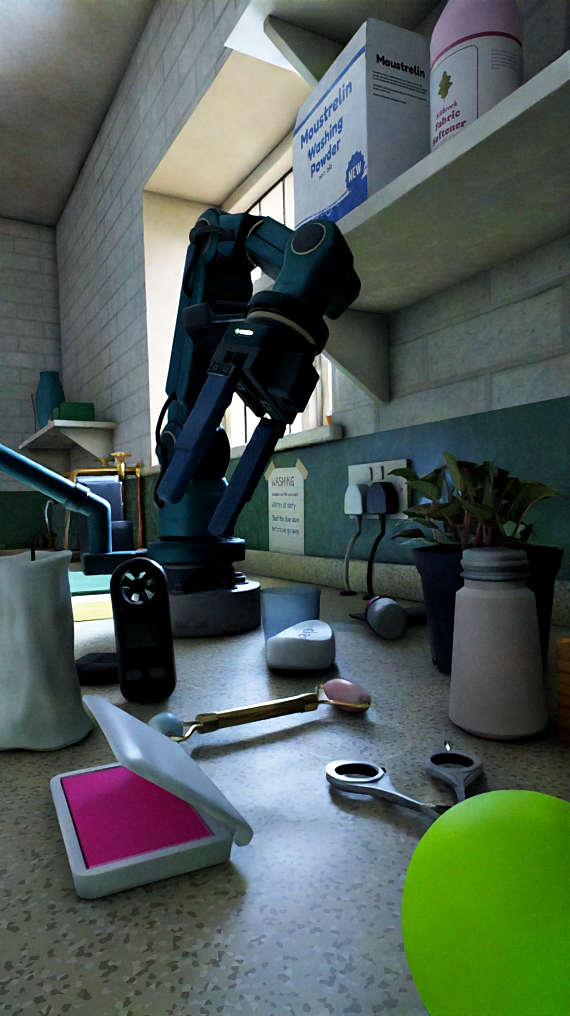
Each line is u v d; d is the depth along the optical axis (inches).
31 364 120.95
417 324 35.95
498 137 20.18
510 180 22.83
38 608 14.85
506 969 5.37
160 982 7.58
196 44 61.22
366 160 28.99
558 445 28.34
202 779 10.92
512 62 24.73
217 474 29.88
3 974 7.83
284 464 49.61
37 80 82.22
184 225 79.64
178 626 27.41
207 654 24.32
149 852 9.68
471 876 5.83
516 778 12.77
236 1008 7.16
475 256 29.61
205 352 27.91
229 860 10.07
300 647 20.36
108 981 7.63
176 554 28.04
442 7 33.68
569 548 28.05
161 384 78.37
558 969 5.26
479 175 22.40
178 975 7.68
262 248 24.29
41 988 7.58
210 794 10.21
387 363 38.08
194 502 28.42
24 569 14.75
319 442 43.85
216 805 9.98
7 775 13.62
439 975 5.75
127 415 86.28
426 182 22.73
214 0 57.39
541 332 28.92
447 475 34.32
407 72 29.79
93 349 101.16
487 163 21.65
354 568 40.89
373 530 40.12
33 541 15.61
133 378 83.25
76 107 87.46
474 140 20.59
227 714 15.38
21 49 77.03
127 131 81.00
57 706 15.09
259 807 11.79
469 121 24.67
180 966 7.82
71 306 113.70
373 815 11.38
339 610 33.76
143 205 77.14
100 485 62.19
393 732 15.47
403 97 29.71
